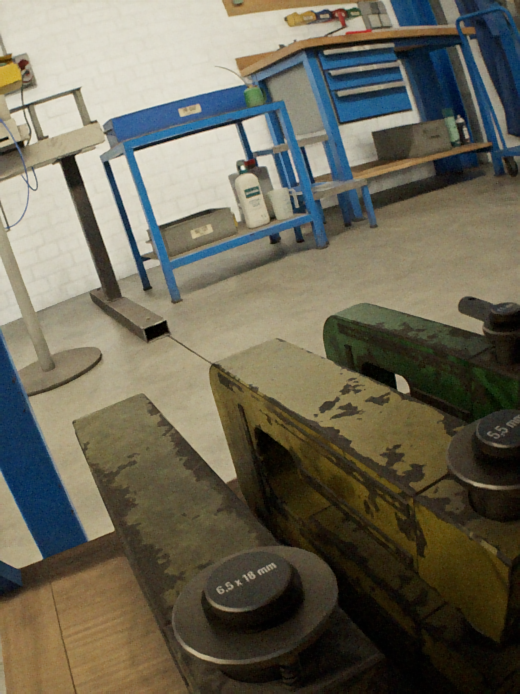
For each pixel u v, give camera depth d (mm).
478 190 2530
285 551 165
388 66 2407
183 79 2877
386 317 364
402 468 212
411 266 1675
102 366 1726
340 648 144
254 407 341
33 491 554
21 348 2308
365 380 293
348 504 255
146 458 295
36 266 2937
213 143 3008
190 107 2142
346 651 142
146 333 1891
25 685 328
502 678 167
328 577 148
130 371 1600
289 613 139
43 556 574
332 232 2523
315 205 2213
